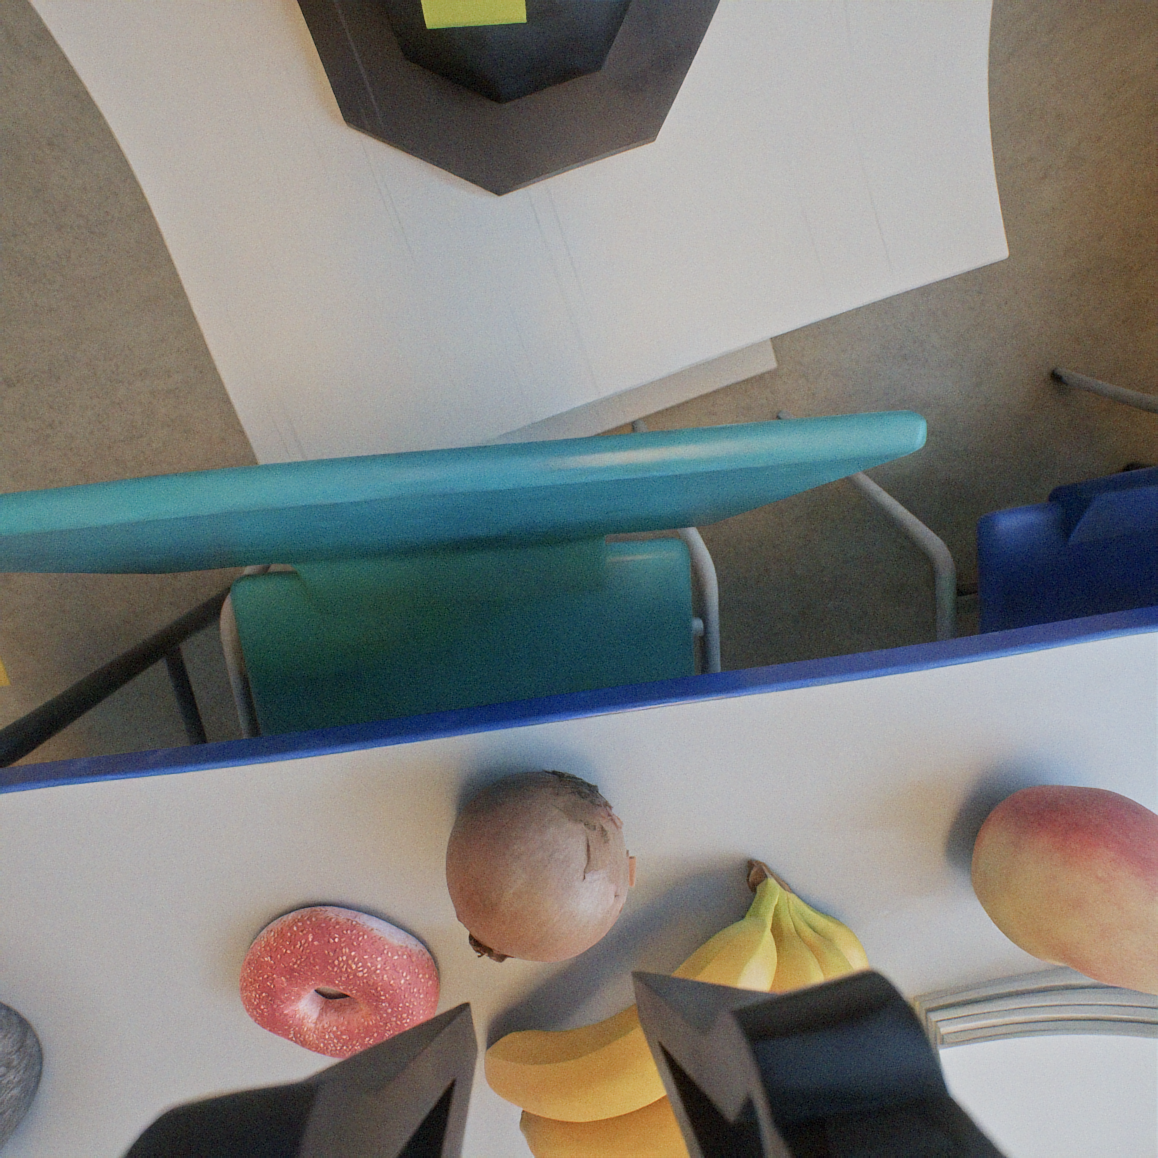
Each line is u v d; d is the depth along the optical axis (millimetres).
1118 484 433
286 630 585
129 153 341
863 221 361
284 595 578
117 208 905
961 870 338
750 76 342
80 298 931
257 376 371
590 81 332
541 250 361
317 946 307
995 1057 332
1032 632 323
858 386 1000
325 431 380
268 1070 356
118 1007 342
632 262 363
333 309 364
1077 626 321
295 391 374
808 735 315
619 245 361
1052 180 936
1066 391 1009
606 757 315
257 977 313
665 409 999
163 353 955
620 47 329
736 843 328
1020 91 909
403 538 346
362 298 363
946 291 969
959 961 353
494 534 372
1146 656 312
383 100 331
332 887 327
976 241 365
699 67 340
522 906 246
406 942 322
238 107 337
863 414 195
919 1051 71
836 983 80
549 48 292
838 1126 67
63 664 1064
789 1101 69
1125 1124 338
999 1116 339
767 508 1040
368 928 316
